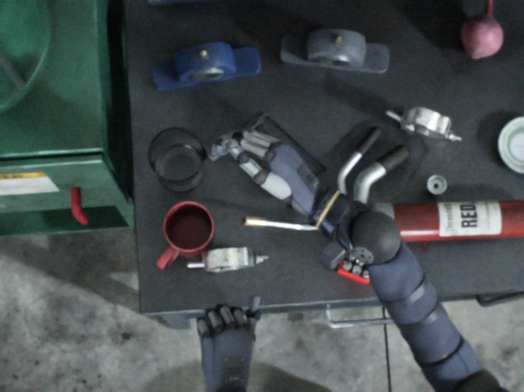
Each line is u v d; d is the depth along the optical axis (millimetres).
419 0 2305
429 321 1832
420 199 2254
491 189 2257
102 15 2221
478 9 2304
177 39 2292
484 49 2234
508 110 2278
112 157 2244
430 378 1885
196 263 2195
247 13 2300
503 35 2297
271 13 2300
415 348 1869
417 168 2262
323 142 2267
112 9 2434
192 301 2225
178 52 2210
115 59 2433
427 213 2186
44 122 2090
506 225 2187
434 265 2237
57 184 2276
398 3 2304
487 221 2185
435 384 1886
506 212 2188
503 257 2240
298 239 2242
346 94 2280
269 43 2292
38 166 2098
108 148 2180
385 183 2257
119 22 2583
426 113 2180
